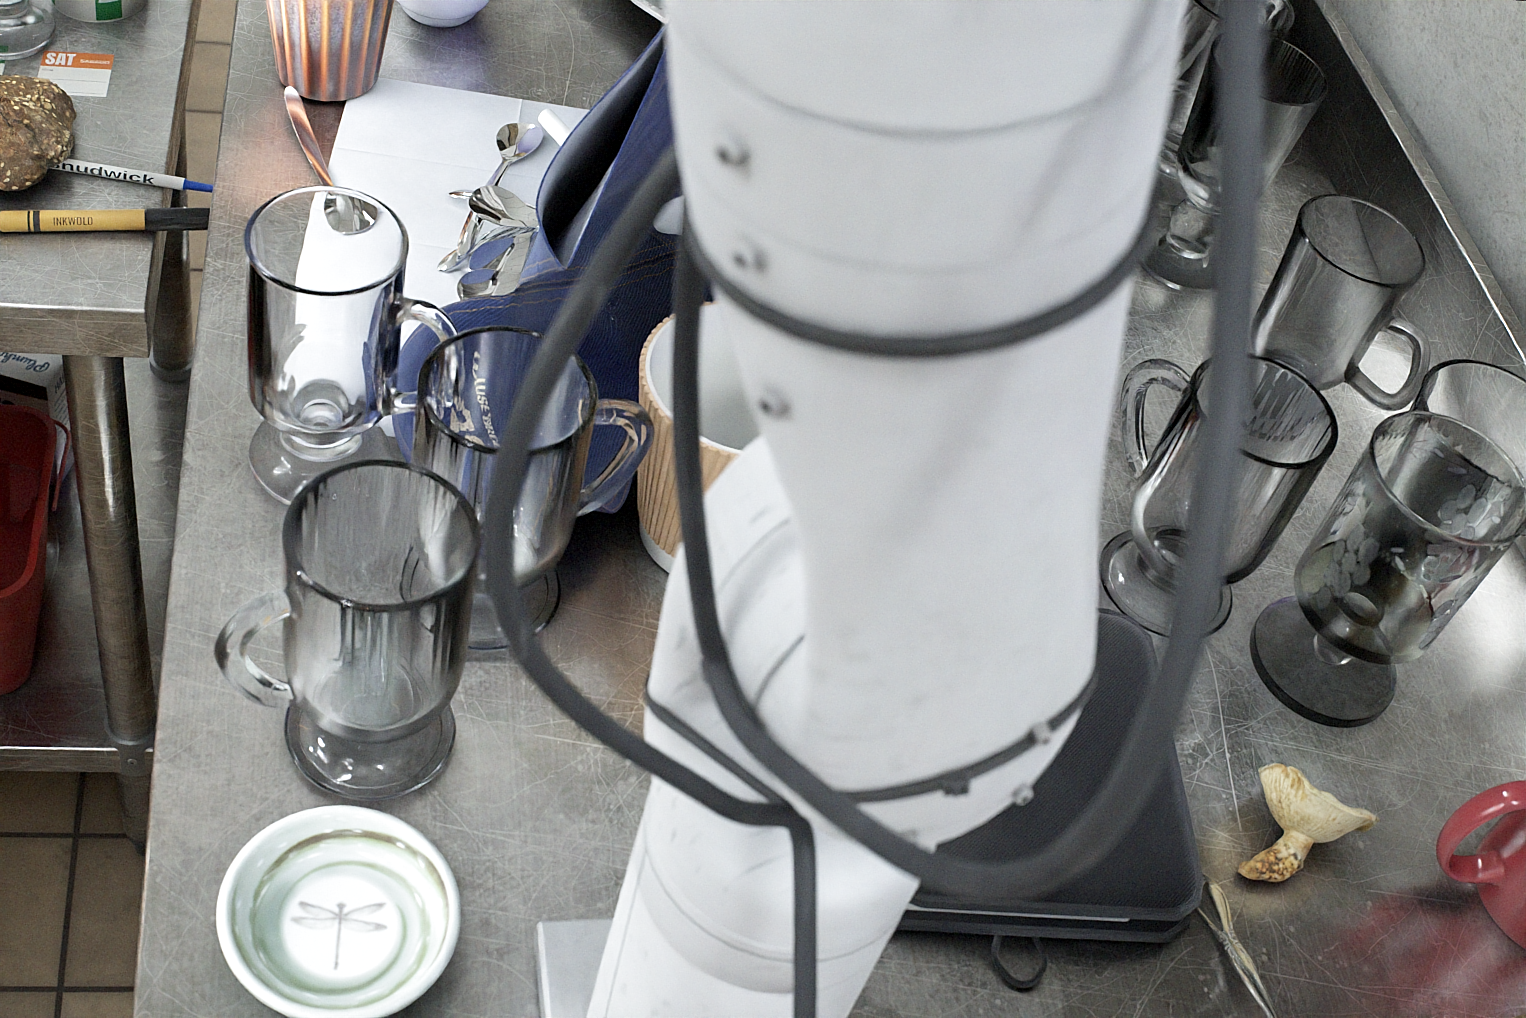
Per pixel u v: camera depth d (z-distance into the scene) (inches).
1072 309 12.65
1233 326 10.64
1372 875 33.29
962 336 12.54
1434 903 33.13
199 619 31.79
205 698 30.73
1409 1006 31.47
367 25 40.74
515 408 15.60
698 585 18.00
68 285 43.29
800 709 17.06
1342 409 42.34
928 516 14.40
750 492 18.61
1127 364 41.77
